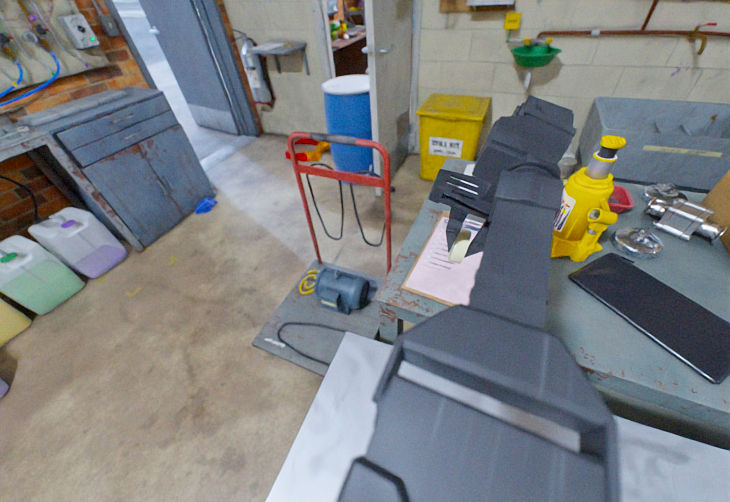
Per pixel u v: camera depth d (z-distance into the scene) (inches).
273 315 59.68
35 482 46.14
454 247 17.49
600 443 4.94
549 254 7.33
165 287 73.98
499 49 84.46
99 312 69.57
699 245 28.28
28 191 69.71
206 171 116.79
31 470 47.36
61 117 67.66
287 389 54.13
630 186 35.80
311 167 50.61
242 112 131.62
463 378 6.07
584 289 25.32
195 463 46.72
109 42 81.63
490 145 9.39
